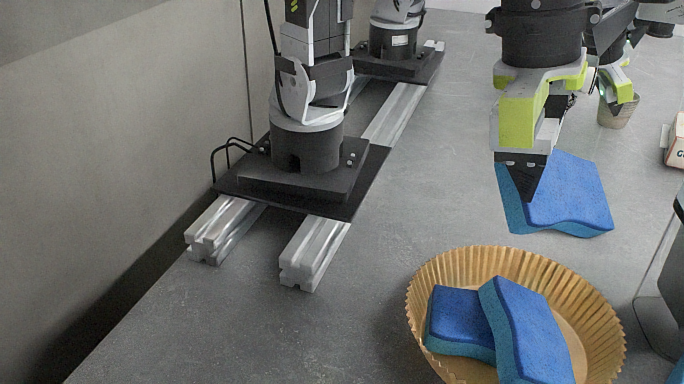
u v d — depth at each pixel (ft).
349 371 1.602
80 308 3.439
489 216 2.282
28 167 2.824
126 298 3.881
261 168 2.183
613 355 1.548
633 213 2.326
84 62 3.033
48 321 3.197
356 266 1.995
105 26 3.125
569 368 1.453
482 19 4.810
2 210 2.729
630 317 1.812
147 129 3.695
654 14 1.098
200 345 1.670
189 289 1.874
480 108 3.204
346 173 2.166
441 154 2.723
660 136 2.950
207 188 4.647
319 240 1.910
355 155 2.291
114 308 3.773
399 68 3.190
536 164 1.252
